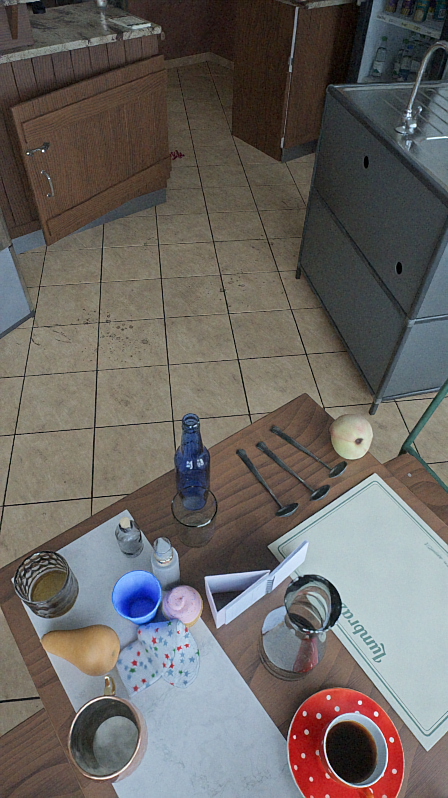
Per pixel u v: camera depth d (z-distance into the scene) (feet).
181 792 2.033
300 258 7.952
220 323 7.546
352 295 6.416
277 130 10.627
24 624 2.463
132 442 6.131
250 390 6.704
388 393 6.190
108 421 6.328
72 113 6.886
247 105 11.014
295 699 2.276
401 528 2.822
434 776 2.085
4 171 7.554
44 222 7.514
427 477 4.158
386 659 2.379
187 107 12.992
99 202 8.127
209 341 7.292
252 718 2.215
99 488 5.713
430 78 8.236
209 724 2.197
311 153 11.341
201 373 6.885
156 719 2.205
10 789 2.761
